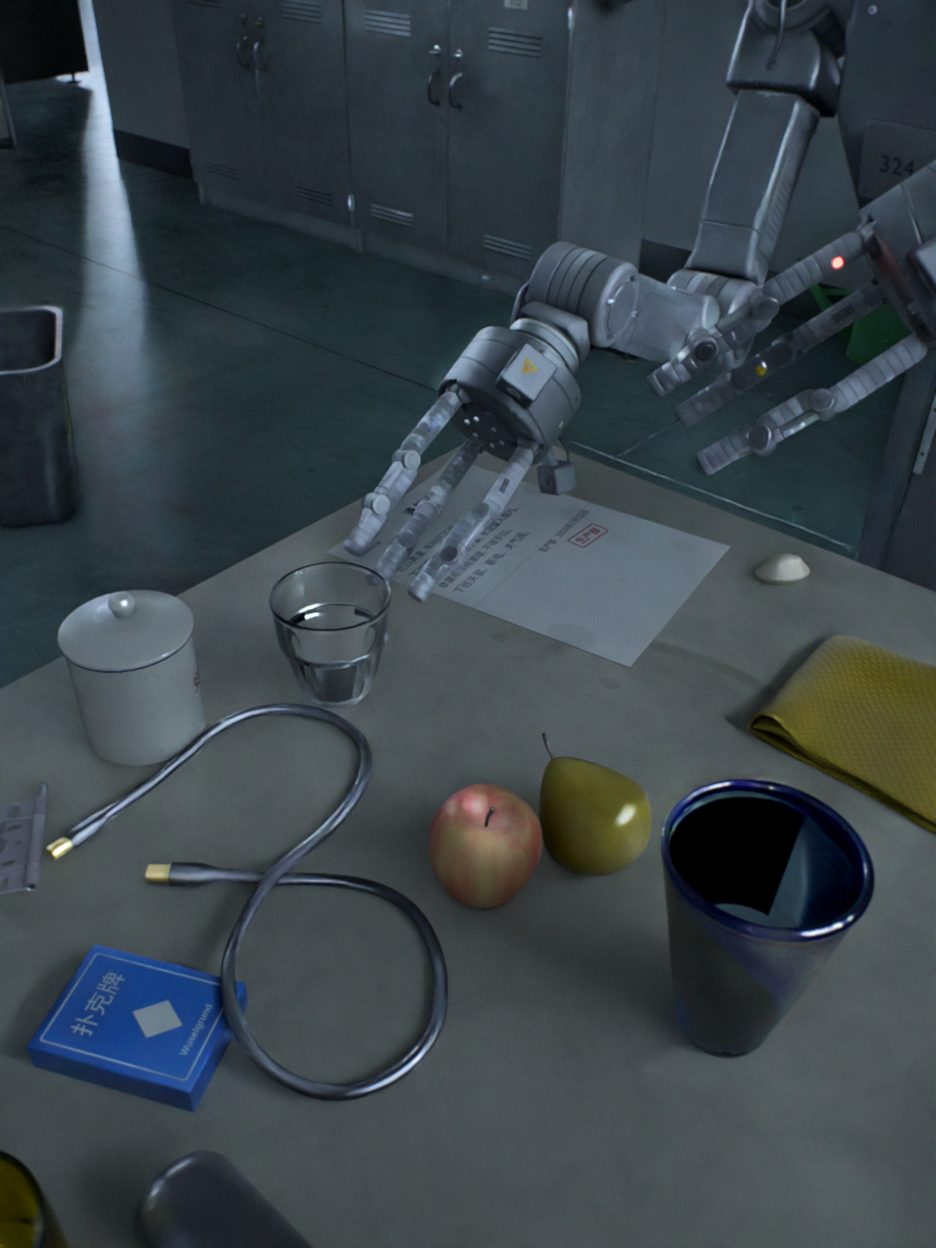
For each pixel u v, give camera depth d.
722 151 1.116
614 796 0.655
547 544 0.984
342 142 3.768
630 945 0.634
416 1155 0.533
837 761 0.748
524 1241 0.501
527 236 3.437
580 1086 0.563
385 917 0.648
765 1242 0.502
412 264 3.862
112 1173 0.524
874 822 0.715
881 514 1.445
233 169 4.196
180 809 0.716
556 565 0.956
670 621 0.893
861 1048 0.583
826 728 0.772
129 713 0.717
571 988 0.610
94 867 0.676
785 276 0.644
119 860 0.681
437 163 3.540
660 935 0.640
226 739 0.771
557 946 0.633
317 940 0.634
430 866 0.680
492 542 0.985
